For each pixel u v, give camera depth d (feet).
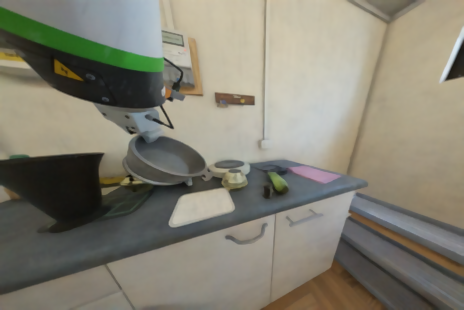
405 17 2.307
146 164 0.481
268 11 1.662
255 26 1.696
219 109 1.851
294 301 1.700
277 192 1.080
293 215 1.126
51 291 0.600
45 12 0.181
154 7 0.253
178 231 0.669
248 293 1.252
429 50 2.120
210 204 0.909
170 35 1.251
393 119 2.632
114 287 0.711
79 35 0.212
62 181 0.634
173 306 0.927
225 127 1.964
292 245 1.278
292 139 2.530
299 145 2.649
